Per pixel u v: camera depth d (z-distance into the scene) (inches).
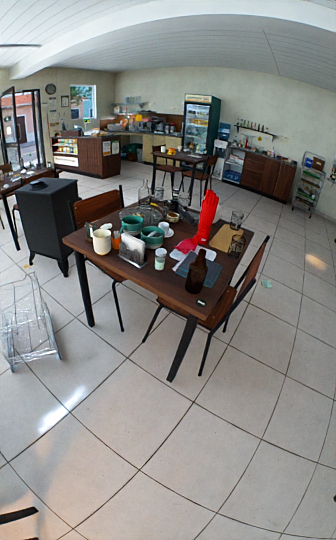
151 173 190.60
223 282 34.04
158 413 42.67
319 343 52.86
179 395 46.06
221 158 172.82
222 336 59.15
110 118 230.05
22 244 96.25
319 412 35.30
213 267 36.25
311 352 50.88
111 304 69.18
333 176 118.92
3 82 120.25
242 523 18.15
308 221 129.70
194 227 48.26
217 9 34.48
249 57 88.78
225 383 47.58
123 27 57.71
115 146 166.16
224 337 58.83
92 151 163.61
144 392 46.96
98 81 188.58
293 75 90.13
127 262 37.86
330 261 89.83
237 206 136.99
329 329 56.51
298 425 34.47
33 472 29.31
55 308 67.13
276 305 67.61
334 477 18.31
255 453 31.85
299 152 132.28
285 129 130.11
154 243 39.01
